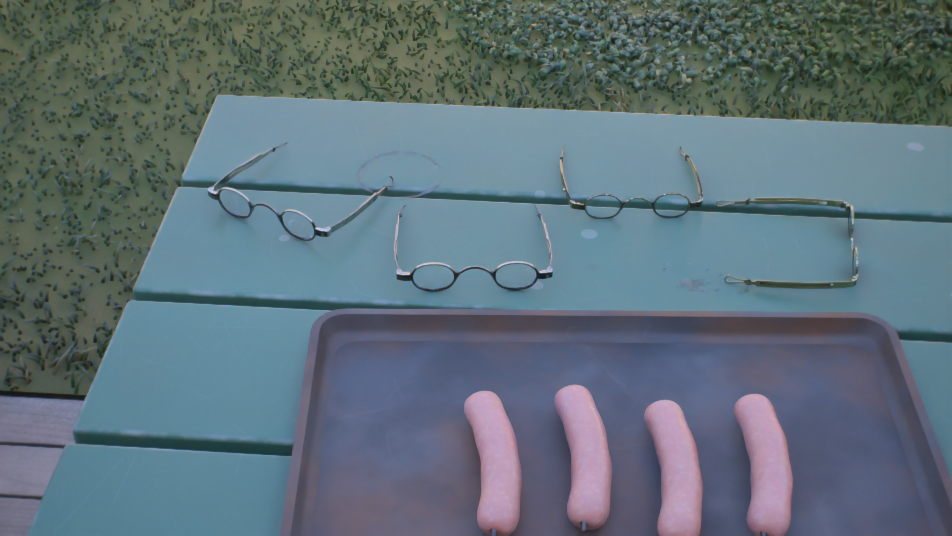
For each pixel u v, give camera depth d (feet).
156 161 8.051
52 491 2.777
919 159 3.775
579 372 3.065
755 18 9.436
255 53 8.987
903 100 8.592
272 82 8.789
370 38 9.183
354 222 3.522
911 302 3.278
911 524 2.716
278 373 3.063
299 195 3.617
